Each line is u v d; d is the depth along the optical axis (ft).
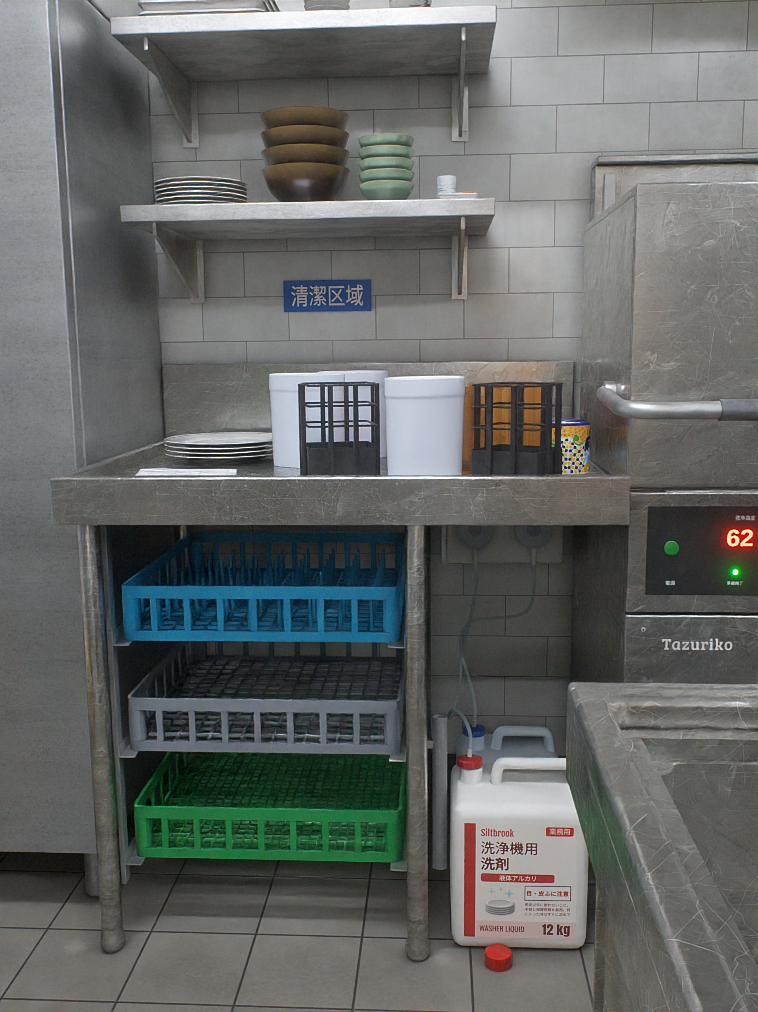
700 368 5.114
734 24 6.790
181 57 6.467
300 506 5.183
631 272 5.123
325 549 7.584
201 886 6.525
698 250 5.017
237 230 6.669
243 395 7.353
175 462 6.695
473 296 7.201
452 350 7.275
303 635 5.666
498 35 6.894
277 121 6.313
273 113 6.303
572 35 6.865
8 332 5.594
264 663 7.312
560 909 5.713
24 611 5.867
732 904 2.002
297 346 7.339
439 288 7.206
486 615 7.593
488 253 7.144
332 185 6.426
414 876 5.614
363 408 6.693
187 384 7.365
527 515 5.118
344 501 5.164
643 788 1.605
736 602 5.276
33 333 5.586
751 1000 1.182
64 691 5.936
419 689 5.428
